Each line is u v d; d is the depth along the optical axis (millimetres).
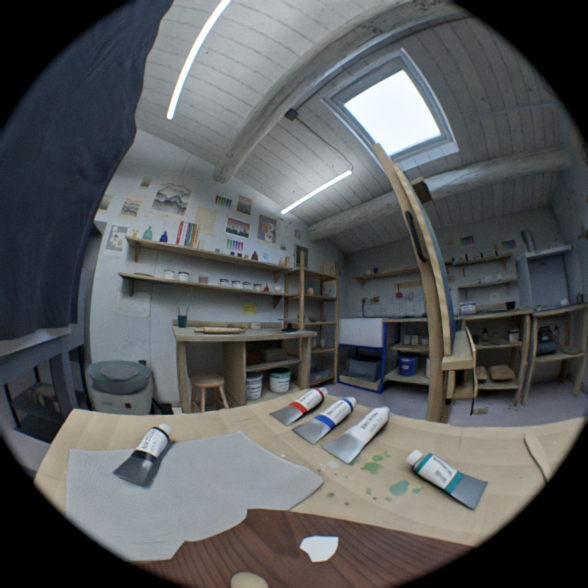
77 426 65
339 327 2269
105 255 1005
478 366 1087
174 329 1125
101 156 231
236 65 641
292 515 57
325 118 1052
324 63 521
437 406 307
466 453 71
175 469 87
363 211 1821
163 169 1348
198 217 1583
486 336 1126
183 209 1490
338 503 68
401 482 75
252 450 145
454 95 436
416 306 1985
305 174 1692
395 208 1573
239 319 1745
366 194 1738
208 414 214
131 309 1124
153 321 1236
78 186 190
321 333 2392
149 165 1246
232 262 1737
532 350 512
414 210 418
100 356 869
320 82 754
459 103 468
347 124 1102
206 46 428
